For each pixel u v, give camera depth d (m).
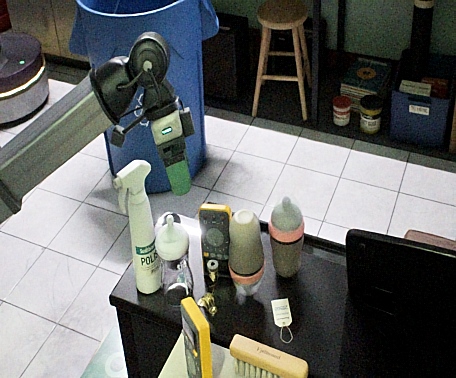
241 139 3.479
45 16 4.025
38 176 1.152
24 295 2.753
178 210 3.086
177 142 1.123
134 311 1.311
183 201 3.132
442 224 2.886
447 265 1.102
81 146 1.142
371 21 3.695
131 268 1.380
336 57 3.896
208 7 2.961
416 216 2.936
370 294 1.267
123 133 1.165
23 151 1.124
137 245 1.267
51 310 2.680
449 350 1.170
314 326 1.232
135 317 1.341
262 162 3.314
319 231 2.911
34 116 3.798
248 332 1.233
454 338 1.188
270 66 4.016
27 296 2.748
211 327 1.248
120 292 1.332
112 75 1.101
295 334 1.221
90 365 2.053
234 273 1.251
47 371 2.456
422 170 3.173
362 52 3.806
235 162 3.331
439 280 1.141
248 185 3.186
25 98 3.704
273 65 3.868
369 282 1.241
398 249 1.131
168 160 1.116
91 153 3.482
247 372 1.134
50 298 2.730
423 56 3.363
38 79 3.754
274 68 3.877
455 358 1.157
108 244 2.948
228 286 1.323
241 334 1.230
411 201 3.013
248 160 3.335
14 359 2.509
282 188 3.150
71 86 4.024
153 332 1.337
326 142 3.401
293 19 3.367
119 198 1.208
